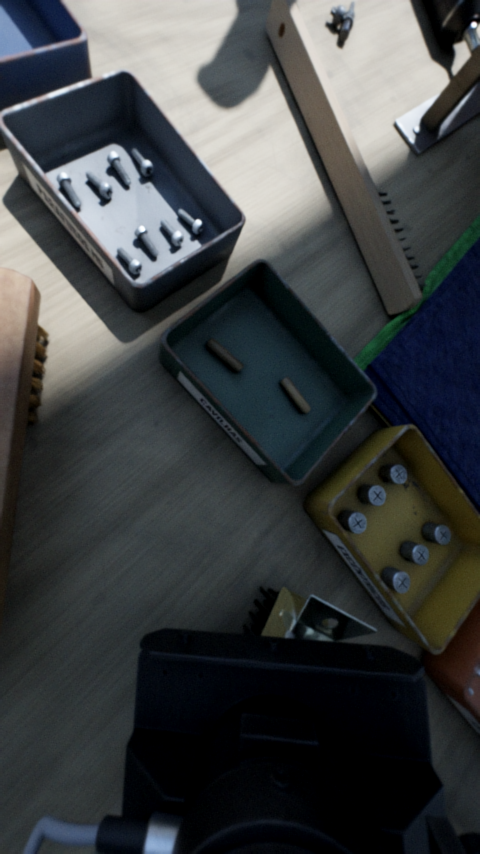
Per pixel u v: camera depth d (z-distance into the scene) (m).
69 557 0.182
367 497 0.224
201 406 0.210
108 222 0.214
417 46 0.335
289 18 0.256
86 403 0.196
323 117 0.260
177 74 0.249
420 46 0.336
